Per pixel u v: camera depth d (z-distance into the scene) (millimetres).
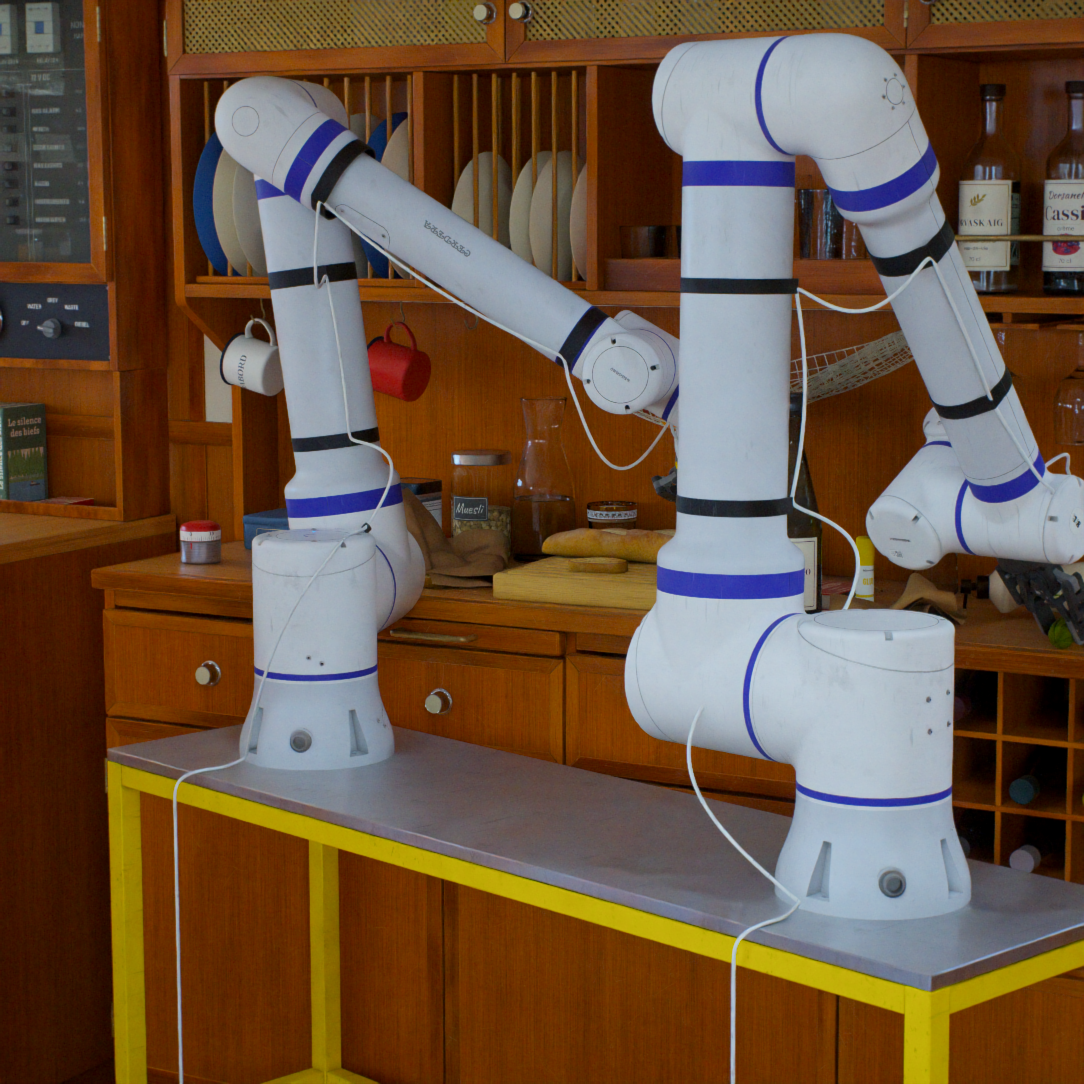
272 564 3124
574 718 3368
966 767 3300
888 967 2323
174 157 3841
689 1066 3348
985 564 3525
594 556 3538
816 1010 3244
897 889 2466
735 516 2585
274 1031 3689
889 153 2477
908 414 3554
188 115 3843
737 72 2519
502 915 3466
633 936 3366
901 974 2313
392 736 3210
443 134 3663
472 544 3752
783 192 2563
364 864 3572
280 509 4013
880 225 2537
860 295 3315
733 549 2583
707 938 2493
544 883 2665
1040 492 2742
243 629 3625
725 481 2582
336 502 3289
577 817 2878
